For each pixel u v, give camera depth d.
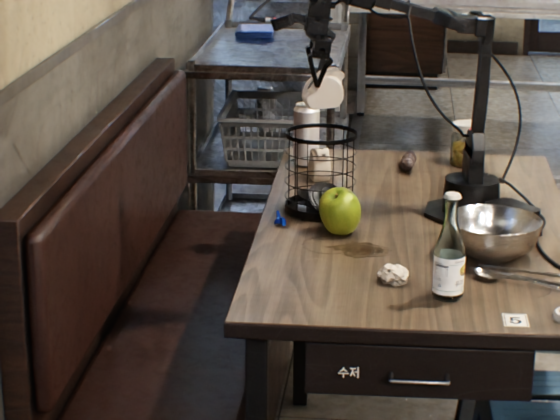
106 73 2.968
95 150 2.672
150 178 3.098
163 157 3.259
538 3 4.663
